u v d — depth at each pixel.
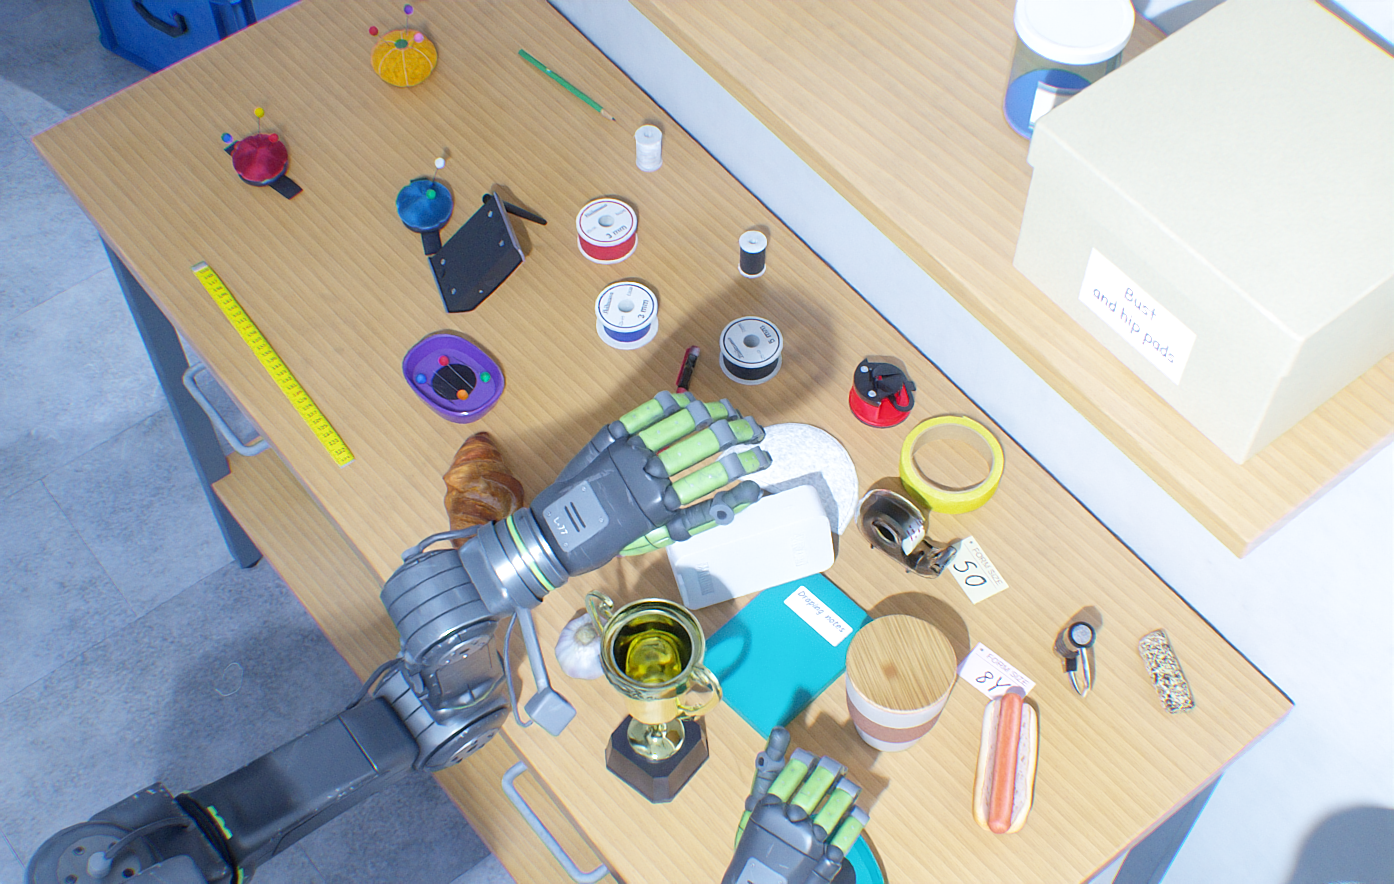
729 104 1.929
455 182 1.976
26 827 2.529
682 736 1.576
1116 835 1.579
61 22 3.372
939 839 1.576
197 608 2.715
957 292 1.215
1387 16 1.159
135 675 2.655
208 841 1.371
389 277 1.905
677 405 1.246
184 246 1.926
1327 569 1.520
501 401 1.821
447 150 2.000
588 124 2.022
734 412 1.257
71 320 3.002
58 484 2.830
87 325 2.996
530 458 1.785
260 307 1.883
